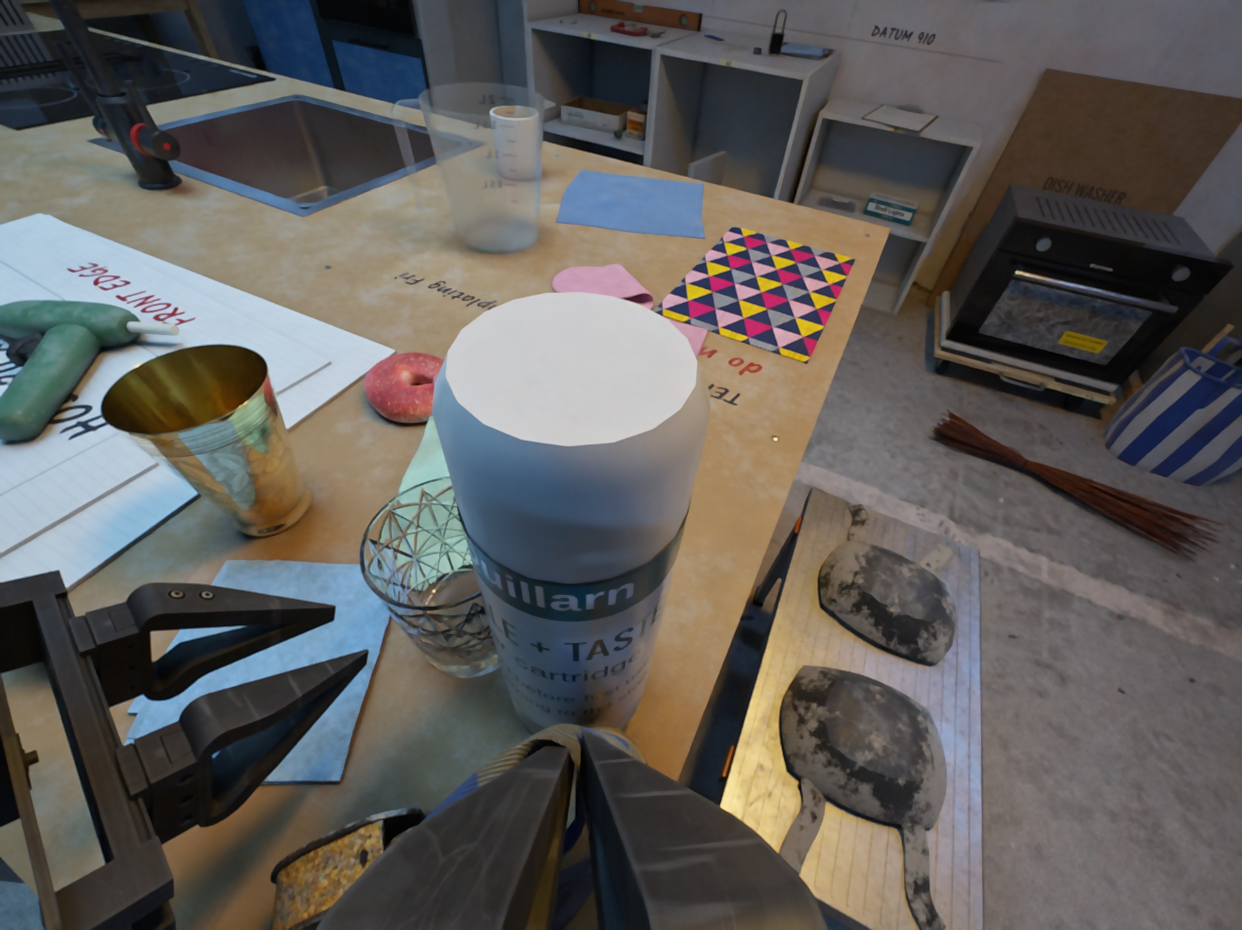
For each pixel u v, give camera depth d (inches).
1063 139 78.72
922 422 75.36
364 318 23.53
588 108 101.33
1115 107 74.65
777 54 78.72
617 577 6.48
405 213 31.24
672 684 13.33
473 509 5.98
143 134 28.77
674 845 2.77
